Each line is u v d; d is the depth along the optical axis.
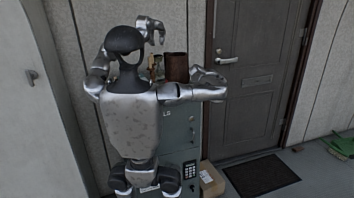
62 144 1.070
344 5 1.572
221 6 1.317
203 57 1.405
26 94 0.914
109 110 0.727
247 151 2.006
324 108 2.042
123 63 0.745
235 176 1.802
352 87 2.031
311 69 1.759
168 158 1.176
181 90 0.738
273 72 1.678
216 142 1.829
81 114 1.320
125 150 0.817
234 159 1.953
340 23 1.637
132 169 0.888
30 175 1.090
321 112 2.055
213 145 1.834
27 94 0.916
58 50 1.125
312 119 2.058
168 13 1.215
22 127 0.971
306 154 2.021
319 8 1.500
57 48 1.119
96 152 1.474
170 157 1.177
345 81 1.962
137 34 0.663
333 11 1.567
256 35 1.482
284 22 1.507
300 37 1.609
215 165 1.900
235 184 1.733
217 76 1.041
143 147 0.801
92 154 1.471
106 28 1.151
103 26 1.142
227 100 1.657
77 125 1.309
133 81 0.706
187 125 1.115
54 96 0.962
